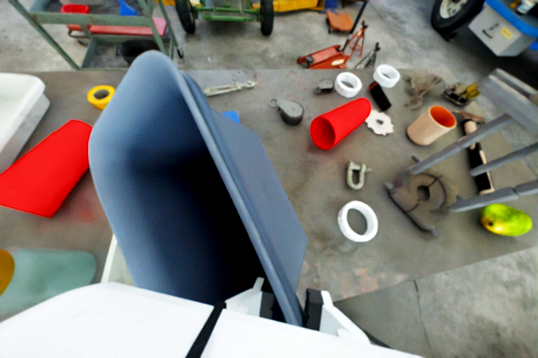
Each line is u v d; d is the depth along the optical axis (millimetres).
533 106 234
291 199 401
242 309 82
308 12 2435
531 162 1768
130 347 50
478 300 1174
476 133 300
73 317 57
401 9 2831
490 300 1183
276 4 2185
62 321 55
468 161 514
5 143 335
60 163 312
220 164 89
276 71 572
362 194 428
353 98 565
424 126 470
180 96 123
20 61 1510
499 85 245
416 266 374
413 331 1057
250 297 93
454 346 1052
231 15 1836
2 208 326
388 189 443
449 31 2722
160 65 100
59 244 314
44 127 399
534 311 1189
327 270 350
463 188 473
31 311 57
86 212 340
